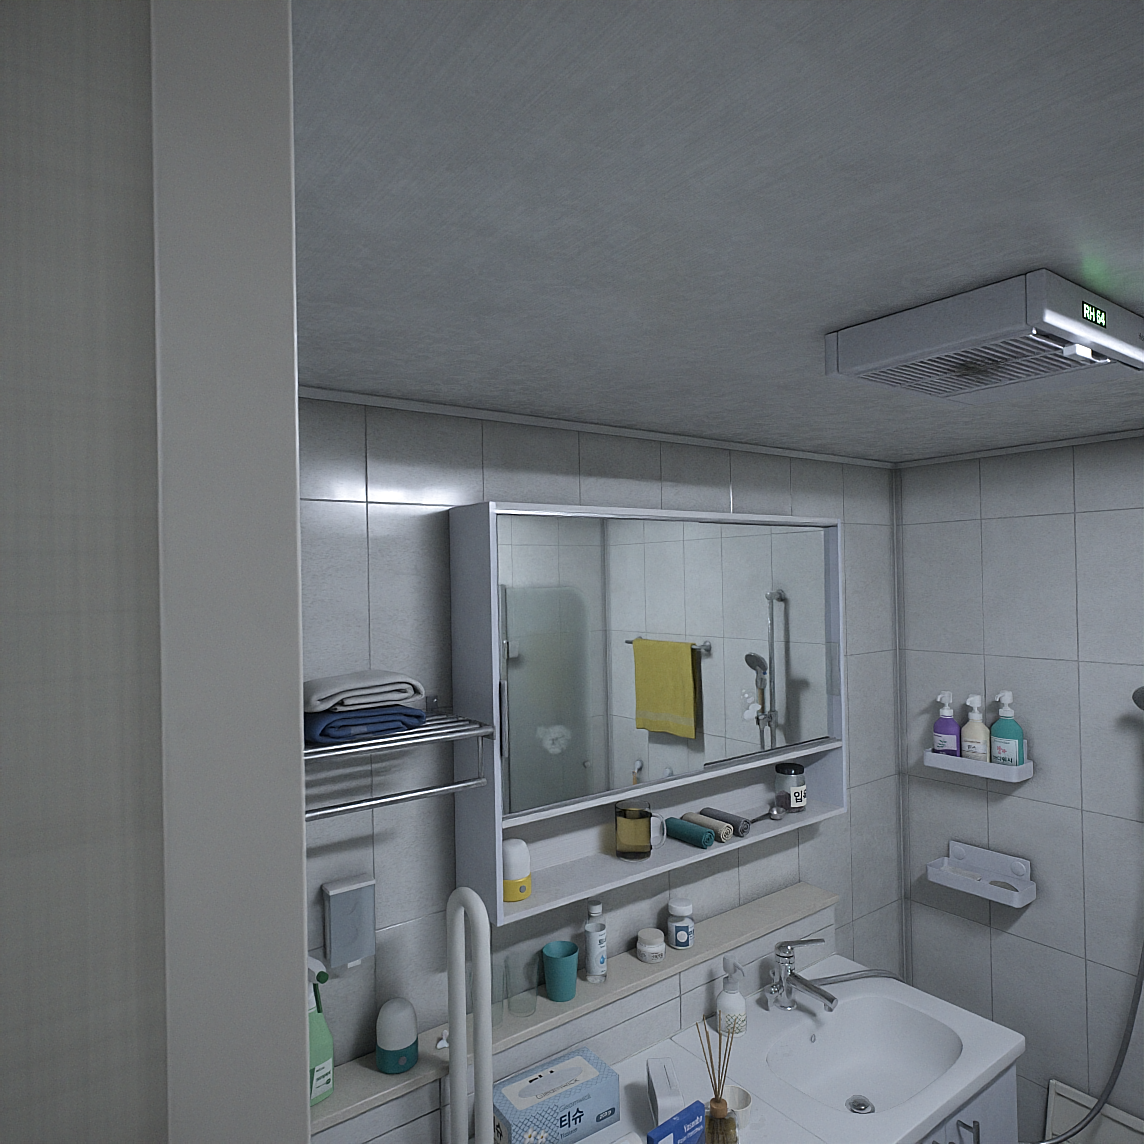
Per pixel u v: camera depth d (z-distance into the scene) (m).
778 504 2.176
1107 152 0.656
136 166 0.218
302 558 1.386
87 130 0.211
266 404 0.237
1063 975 2.139
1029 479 2.195
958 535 2.358
